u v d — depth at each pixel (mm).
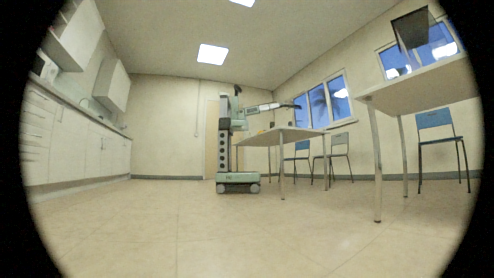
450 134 1031
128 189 1690
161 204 1199
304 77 3604
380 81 1907
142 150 3219
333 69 2781
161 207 1109
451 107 1006
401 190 1129
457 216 375
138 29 2013
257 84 4559
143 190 1753
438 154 1162
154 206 1111
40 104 559
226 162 1937
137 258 399
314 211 1021
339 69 2644
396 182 1543
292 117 4065
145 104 3372
